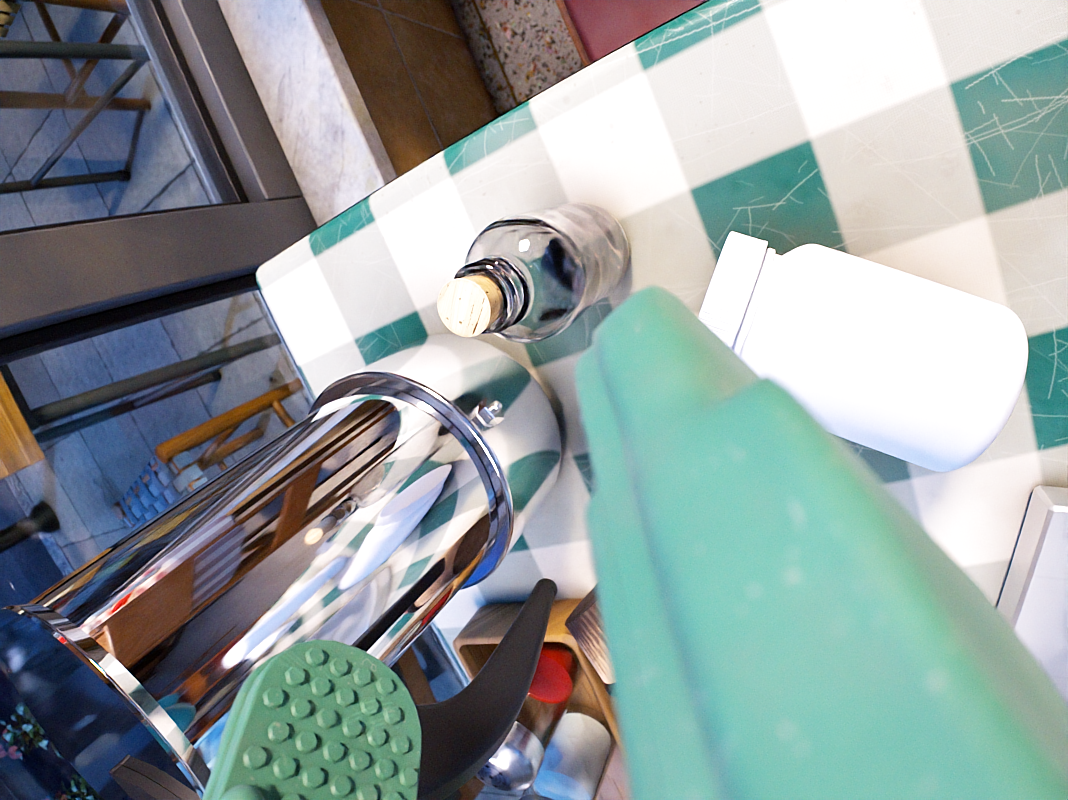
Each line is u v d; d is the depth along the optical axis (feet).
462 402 0.677
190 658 0.366
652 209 0.705
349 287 0.918
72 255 1.176
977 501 0.678
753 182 0.652
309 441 0.571
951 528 0.702
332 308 0.947
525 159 0.741
